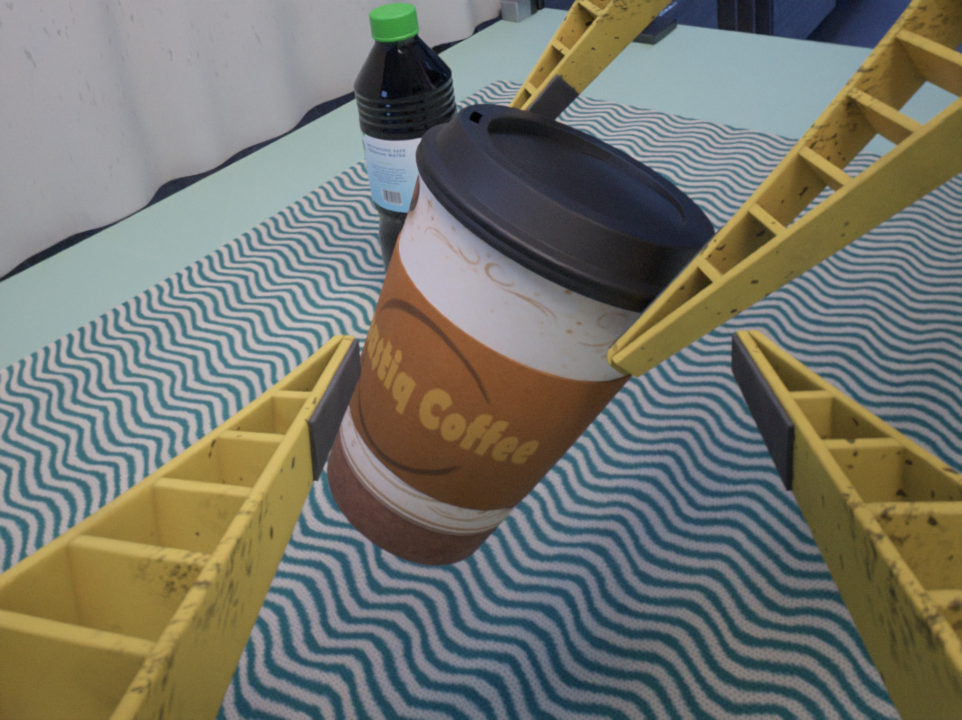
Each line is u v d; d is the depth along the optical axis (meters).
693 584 0.311
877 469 0.097
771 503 0.338
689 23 1.607
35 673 0.077
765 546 0.319
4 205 0.666
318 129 0.842
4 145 0.664
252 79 0.820
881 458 0.097
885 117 0.145
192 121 0.779
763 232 0.162
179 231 0.691
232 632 0.089
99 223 0.719
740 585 0.305
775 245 0.149
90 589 0.092
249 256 0.634
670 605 0.304
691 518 0.342
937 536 0.082
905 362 0.395
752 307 0.465
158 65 0.759
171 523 0.107
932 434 0.349
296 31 0.871
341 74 0.912
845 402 0.110
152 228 0.703
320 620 0.329
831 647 0.273
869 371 0.396
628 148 0.685
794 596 0.295
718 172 0.619
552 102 0.247
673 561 0.323
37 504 0.417
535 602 0.318
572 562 0.333
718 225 0.554
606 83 0.819
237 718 0.291
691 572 0.316
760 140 0.650
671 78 0.800
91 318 0.586
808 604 0.290
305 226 0.664
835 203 0.144
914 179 0.141
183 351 0.533
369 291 0.565
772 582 0.303
